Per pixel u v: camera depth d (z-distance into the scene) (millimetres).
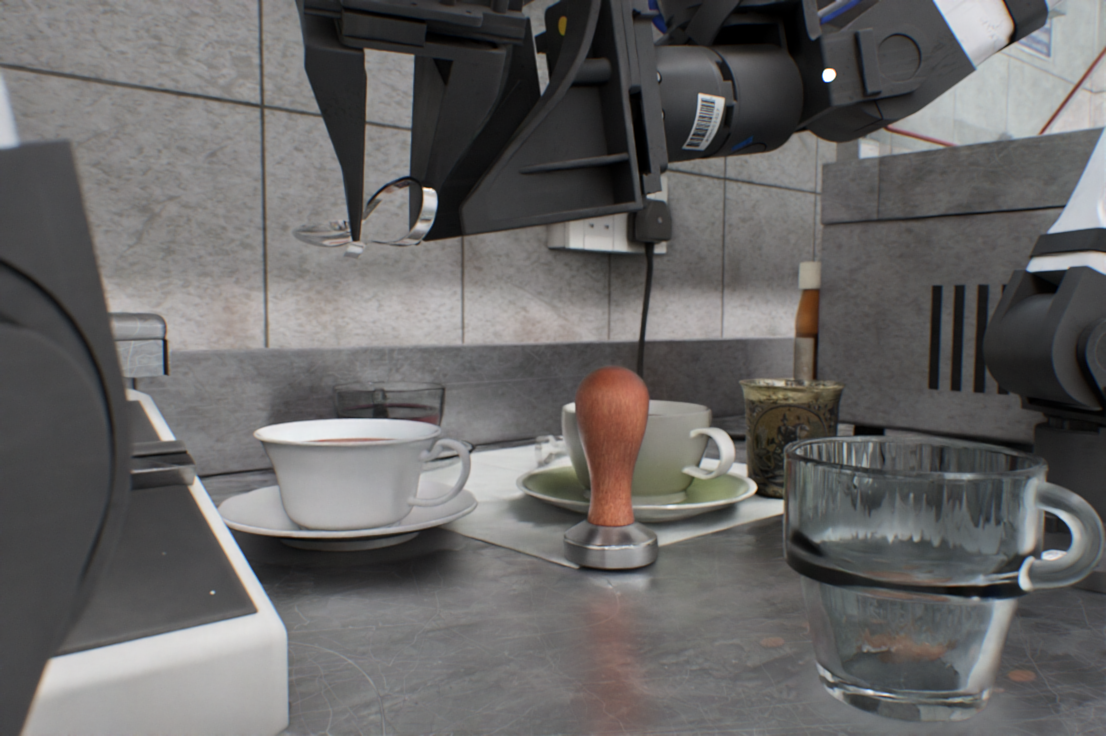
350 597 422
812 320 1022
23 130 640
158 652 230
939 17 461
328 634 374
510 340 938
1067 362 482
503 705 308
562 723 295
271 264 765
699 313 1131
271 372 748
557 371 953
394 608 407
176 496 284
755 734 288
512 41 344
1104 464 495
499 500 633
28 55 639
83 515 116
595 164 396
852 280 935
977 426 845
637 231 976
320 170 789
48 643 111
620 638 371
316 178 787
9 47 632
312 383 772
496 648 360
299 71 771
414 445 511
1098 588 437
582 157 404
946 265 860
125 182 686
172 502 281
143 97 691
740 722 296
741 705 309
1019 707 309
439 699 312
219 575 259
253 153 749
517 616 397
